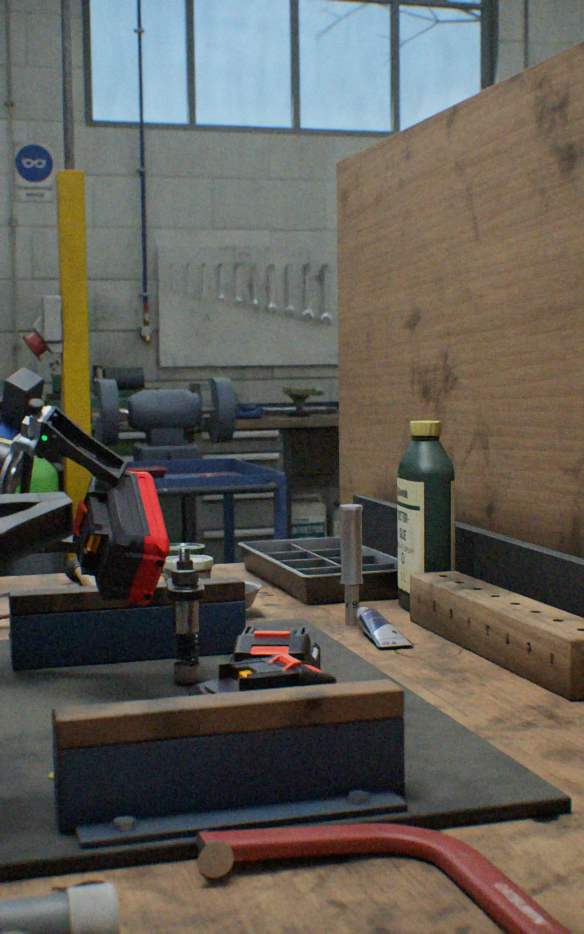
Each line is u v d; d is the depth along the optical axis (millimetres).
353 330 2130
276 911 732
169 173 6312
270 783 859
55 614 1269
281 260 6482
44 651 1269
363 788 878
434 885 765
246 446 5778
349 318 2148
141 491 1154
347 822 839
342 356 2191
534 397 1505
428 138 1788
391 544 1876
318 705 864
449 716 1082
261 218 6457
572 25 6840
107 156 6222
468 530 1606
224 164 6383
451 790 897
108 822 828
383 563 1753
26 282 6164
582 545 1407
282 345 6518
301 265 6513
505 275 1568
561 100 1416
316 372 6601
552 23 6808
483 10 6781
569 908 730
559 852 813
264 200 6454
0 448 1165
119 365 6319
